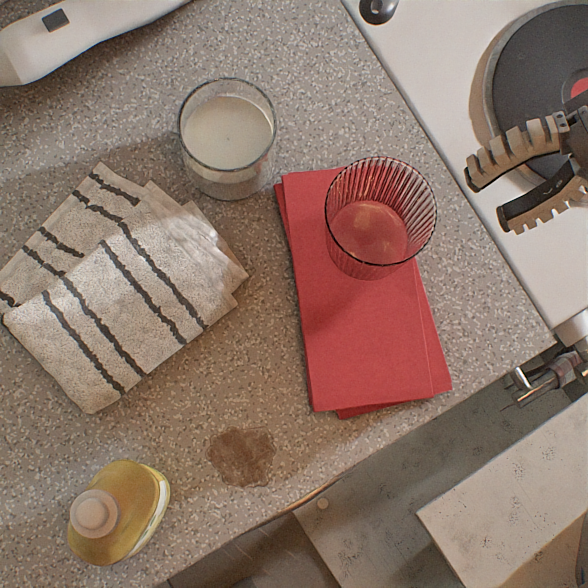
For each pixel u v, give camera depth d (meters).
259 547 1.760
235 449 0.887
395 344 0.869
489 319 0.916
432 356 0.879
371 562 1.748
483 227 0.931
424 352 0.869
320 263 0.879
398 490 1.772
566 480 1.018
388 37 0.965
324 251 0.881
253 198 0.928
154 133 0.935
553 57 0.959
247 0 0.962
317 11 0.962
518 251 0.932
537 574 1.001
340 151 0.939
